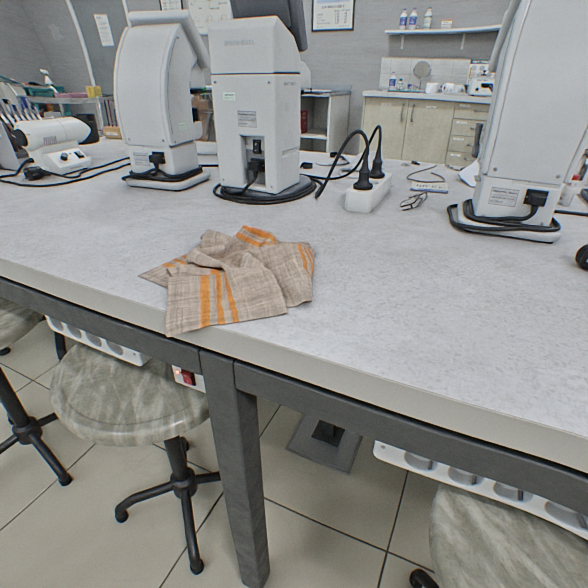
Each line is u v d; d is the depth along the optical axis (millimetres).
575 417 292
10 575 856
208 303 435
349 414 380
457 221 671
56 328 680
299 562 858
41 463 1068
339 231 646
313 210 745
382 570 843
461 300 450
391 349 369
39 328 1654
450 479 427
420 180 960
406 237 623
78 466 1064
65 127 1028
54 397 626
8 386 967
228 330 394
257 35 638
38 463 1068
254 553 676
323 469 1078
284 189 800
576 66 505
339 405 380
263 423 1219
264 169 778
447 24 3161
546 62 515
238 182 801
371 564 853
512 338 385
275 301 430
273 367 390
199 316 413
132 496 907
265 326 400
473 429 317
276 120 702
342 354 361
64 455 1094
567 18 512
